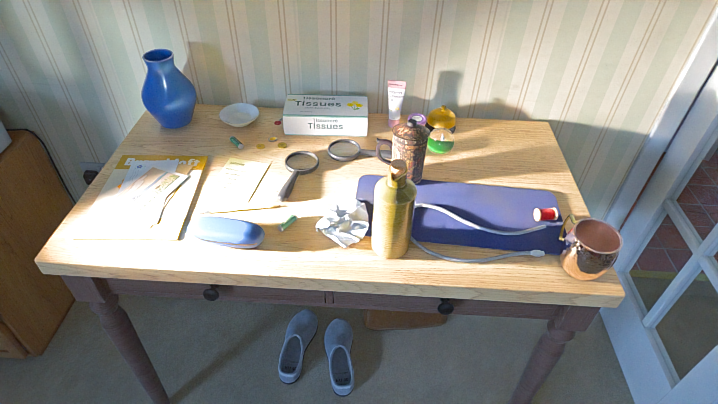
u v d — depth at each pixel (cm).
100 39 125.8
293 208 103.8
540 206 106.0
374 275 90.5
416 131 102.7
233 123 126.8
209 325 166.6
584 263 86.0
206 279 91.7
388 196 82.4
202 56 127.5
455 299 98.1
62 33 125.2
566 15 115.2
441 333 166.9
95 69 131.9
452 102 133.1
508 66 124.9
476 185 110.9
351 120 121.6
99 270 91.5
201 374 153.0
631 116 133.2
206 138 122.6
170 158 115.2
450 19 117.3
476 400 149.2
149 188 106.3
